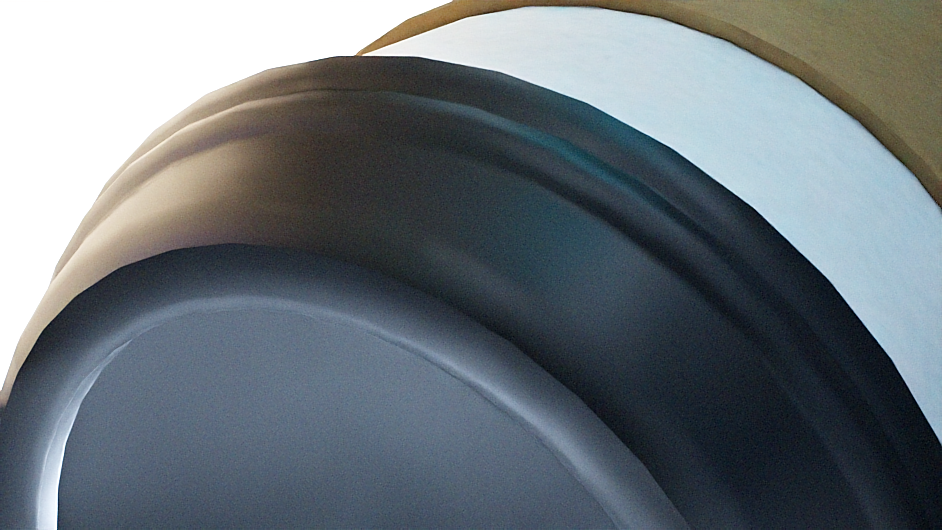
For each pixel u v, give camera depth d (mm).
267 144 112
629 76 116
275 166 109
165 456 119
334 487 112
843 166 117
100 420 121
